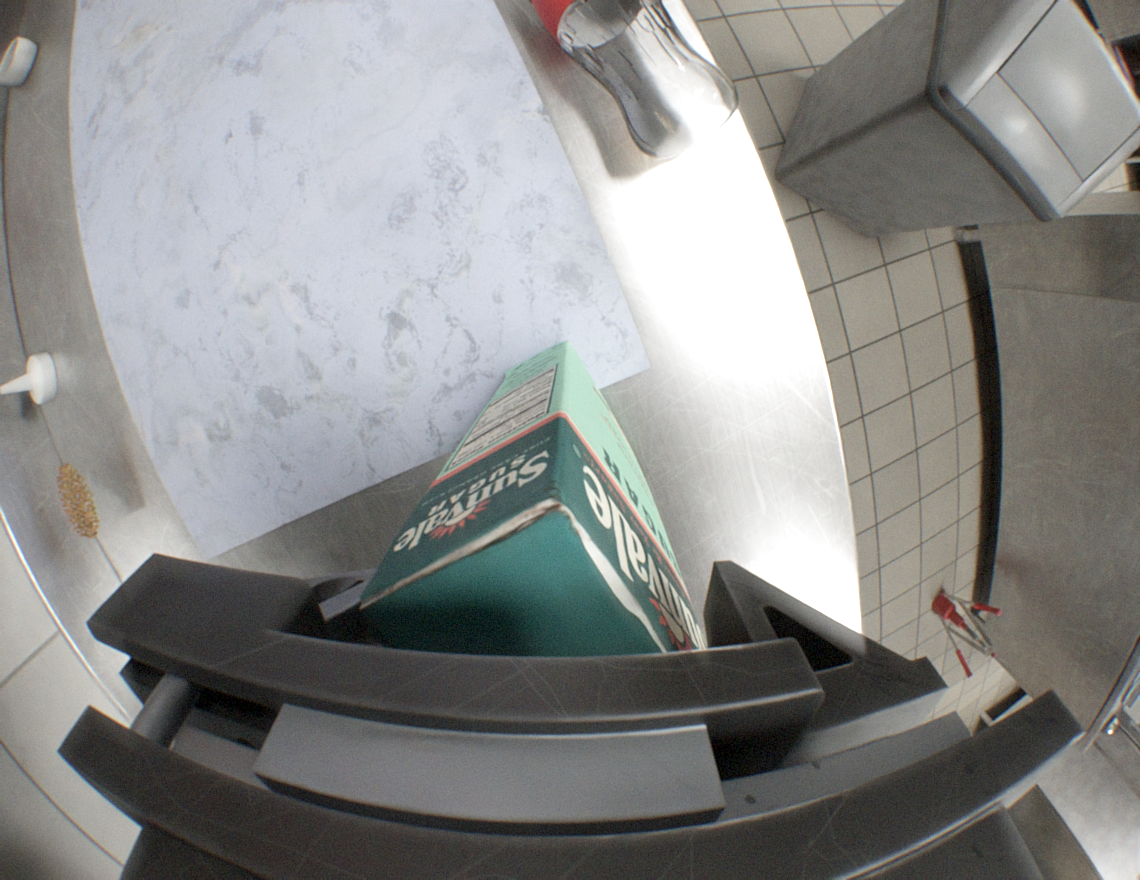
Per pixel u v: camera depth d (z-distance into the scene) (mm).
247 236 196
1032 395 893
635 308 219
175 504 241
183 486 237
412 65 176
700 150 196
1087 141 287
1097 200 586
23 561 161
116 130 159
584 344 221
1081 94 241
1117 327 523
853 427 1196
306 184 191
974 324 1111
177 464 232
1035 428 910
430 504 82
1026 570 1039
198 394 220
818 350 227
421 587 56
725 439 239
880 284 1077
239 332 211
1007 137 374
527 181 198
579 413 113
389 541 252
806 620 72
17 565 158
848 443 1210
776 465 245
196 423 225
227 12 147
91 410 219
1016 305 856
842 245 1047
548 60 180
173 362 213
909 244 1042
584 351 222
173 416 223
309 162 187
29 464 191
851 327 1112
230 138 177
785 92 925
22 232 165
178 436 227
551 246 207
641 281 215
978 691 1699
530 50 178
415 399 226
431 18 168
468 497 74
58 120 141
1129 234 404
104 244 184
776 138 965
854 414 1185
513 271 210
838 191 866
